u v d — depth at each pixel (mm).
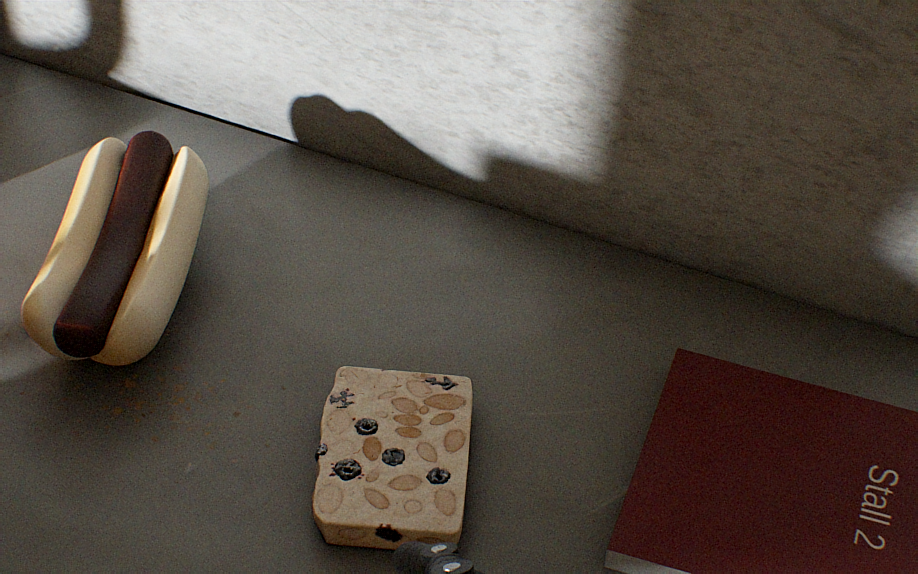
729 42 875
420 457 827
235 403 866
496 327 915
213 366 883
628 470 849
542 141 952
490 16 920
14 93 1033
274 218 966
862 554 804
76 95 1035
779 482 833
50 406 858
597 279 946
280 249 949
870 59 852
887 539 811
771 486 831
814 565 798
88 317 829
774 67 874
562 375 893
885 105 862
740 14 864
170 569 792
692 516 815
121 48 1028
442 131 973
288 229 961
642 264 956
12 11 1044
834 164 891
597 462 852
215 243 949
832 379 901
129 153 924
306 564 798
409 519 800
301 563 798
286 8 966
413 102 970
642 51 897
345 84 980
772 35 864
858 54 852
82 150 999
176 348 891
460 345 904
